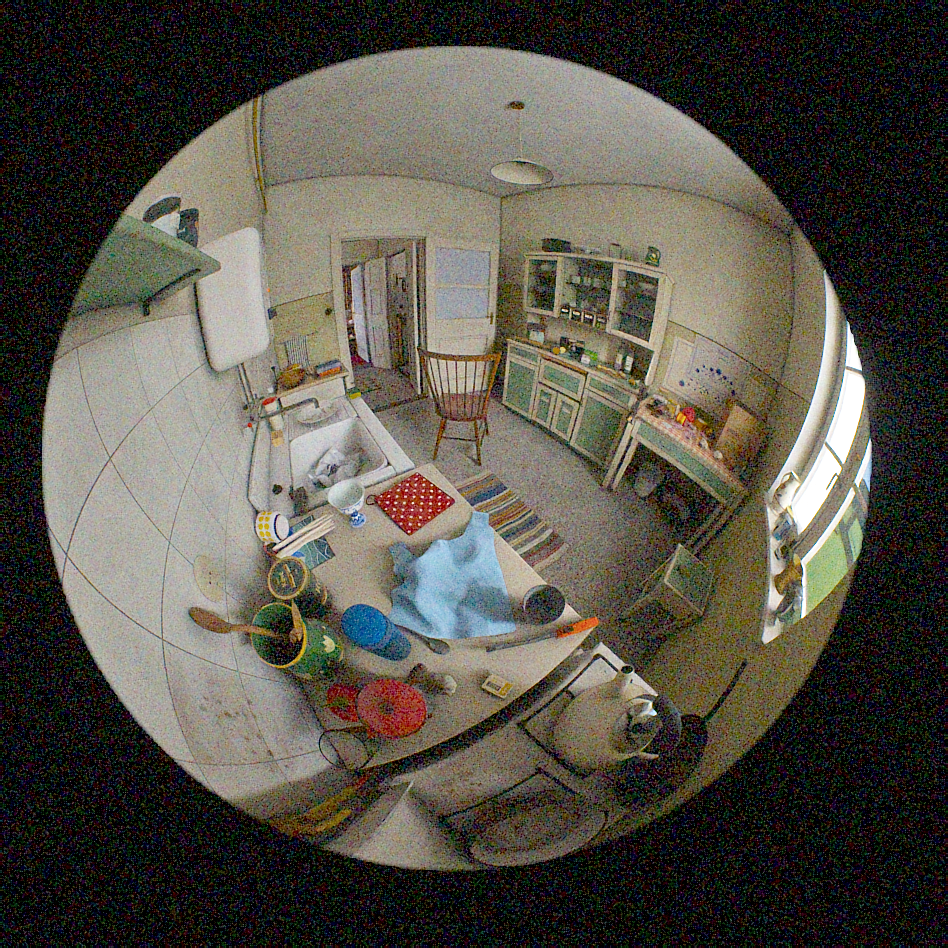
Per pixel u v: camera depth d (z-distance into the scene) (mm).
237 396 640
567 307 1882
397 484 752
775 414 612
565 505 1793
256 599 344
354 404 1210
